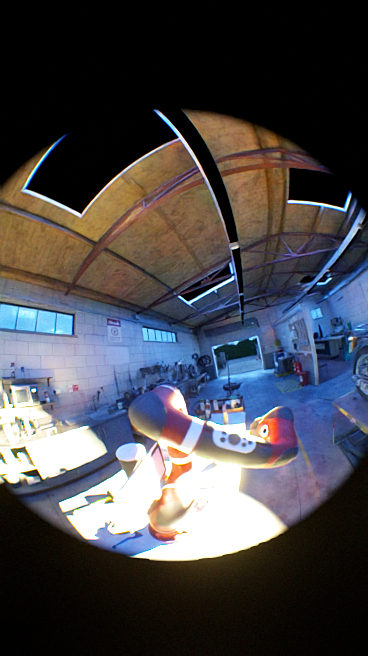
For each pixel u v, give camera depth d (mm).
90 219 1079
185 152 504
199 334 8215
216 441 202
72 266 1615
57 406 1419
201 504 280
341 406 520
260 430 304
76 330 2142
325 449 441
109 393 2415
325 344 3265
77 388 1855
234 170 476
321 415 1051
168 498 197
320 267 2492
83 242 1261
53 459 677
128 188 880
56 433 915
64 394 1609
